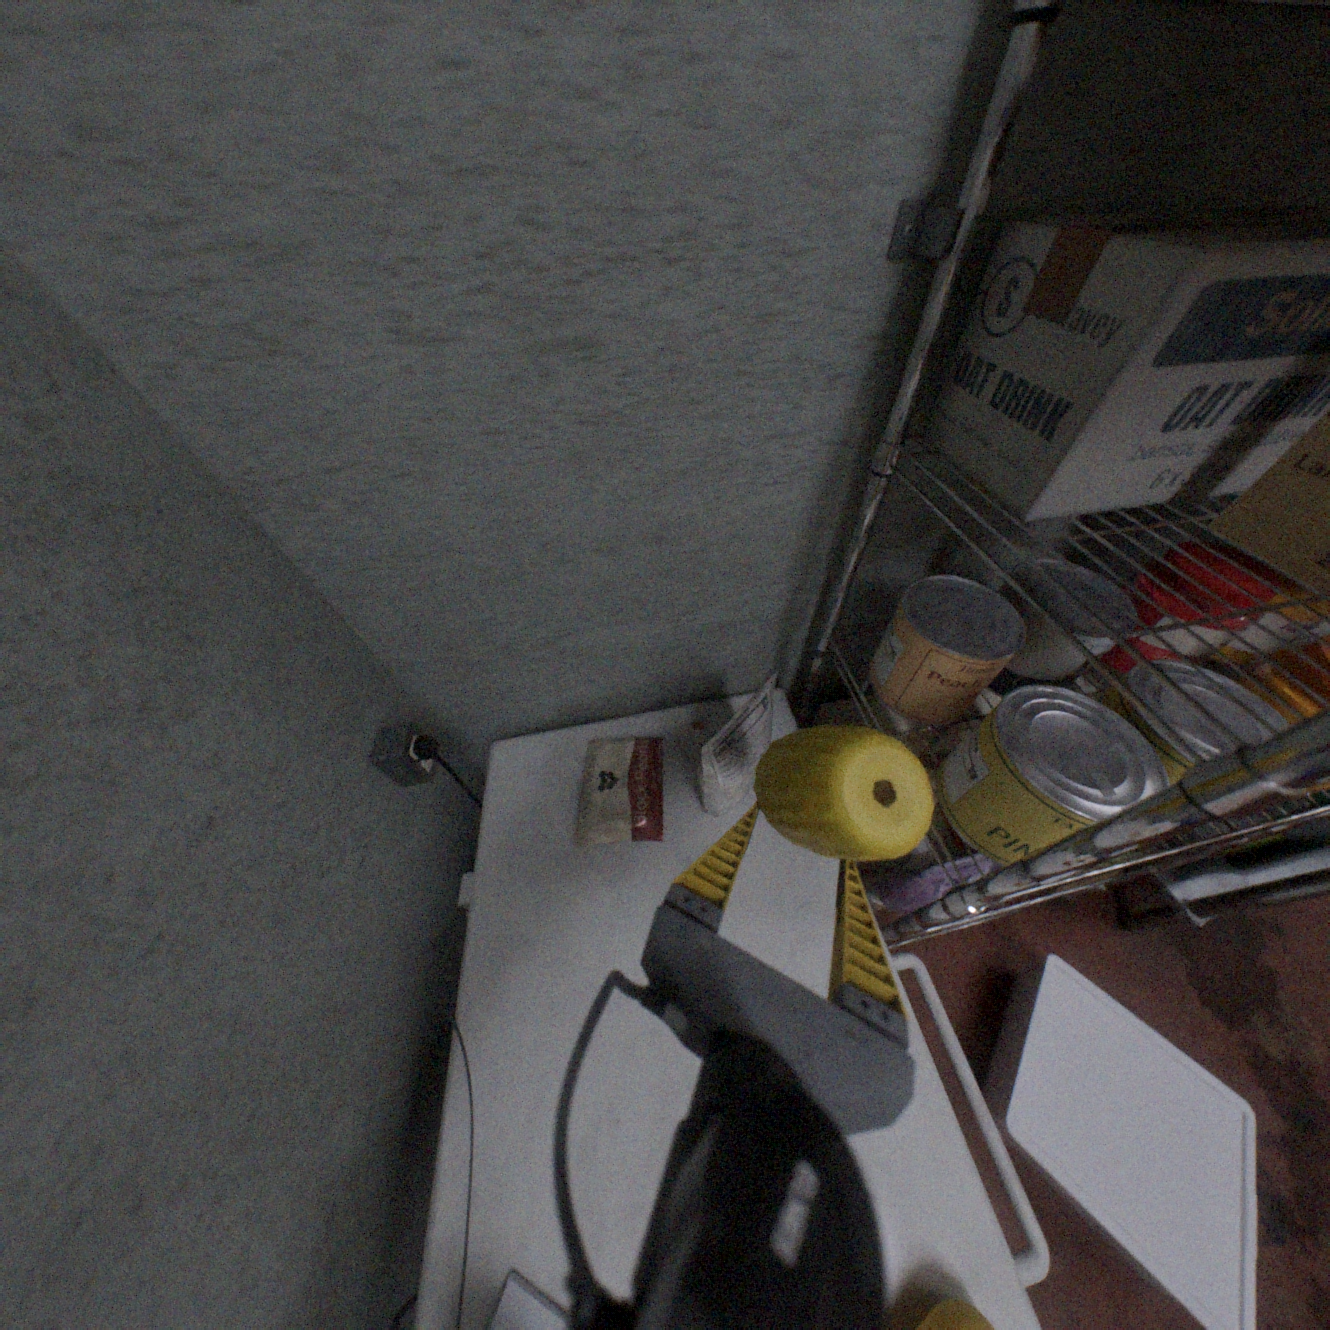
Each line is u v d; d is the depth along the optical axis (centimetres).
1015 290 38.8
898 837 27.8
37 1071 26.9
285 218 33.3
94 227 31.7
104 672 33.2
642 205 36.9
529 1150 50.8
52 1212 26.6
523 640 71.6
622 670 83.0
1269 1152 102.2
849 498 64.3
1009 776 46.6
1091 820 41.9
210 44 27.4
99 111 28.3
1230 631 31.9
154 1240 31.1
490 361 42.7
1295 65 39.2
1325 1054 113.1
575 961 62.7
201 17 26.7
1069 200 43.0
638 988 24.7
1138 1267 89.1
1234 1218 84.7
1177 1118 93.5
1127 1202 86.1
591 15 29.6
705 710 90.9
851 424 55.7
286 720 49.0
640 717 89.9
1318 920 132.8
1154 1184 87.6
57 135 28.6
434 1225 47.3
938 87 35.5
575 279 39.5
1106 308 32.0
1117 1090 96.4
